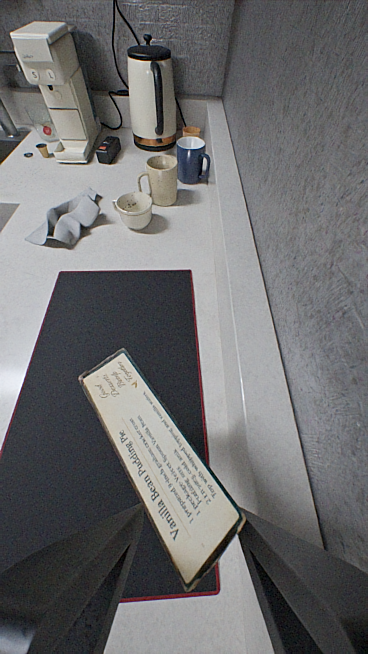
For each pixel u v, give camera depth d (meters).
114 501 0.261
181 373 0.344
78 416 0.308
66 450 0.287
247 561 0.087
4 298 0.412
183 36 0.671
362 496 0.151
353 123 0.169
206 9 0.626
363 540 0.149
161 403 0.116
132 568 0.233
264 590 0.073
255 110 0.405
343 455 0.169
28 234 0.506
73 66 0.585
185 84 0.764
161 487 0.092
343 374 0.172
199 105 0.770
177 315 0.400
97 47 0.694
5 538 0.242
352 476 0.160
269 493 0.202
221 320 0.377
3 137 0.784
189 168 0.595
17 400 0.317
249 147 0.435
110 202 0.580
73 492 0.265
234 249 0.370
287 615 0.067
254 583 0.080
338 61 0.188
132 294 0.422
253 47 0.429
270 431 0.228
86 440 0.293
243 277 0.338
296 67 0.259
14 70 0.742
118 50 0.698
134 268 0.460
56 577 0.052
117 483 0.270
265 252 0.337
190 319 0.396
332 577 0.053
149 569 0.233
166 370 0.346
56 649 0.060
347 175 0.174
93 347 0.363
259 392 0.249
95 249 0.486
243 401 0.244
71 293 0.419
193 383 0.337
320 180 0.208
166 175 0.506
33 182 0.619
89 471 0.276
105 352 0.359
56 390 0.326
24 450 0.285
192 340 0.375
